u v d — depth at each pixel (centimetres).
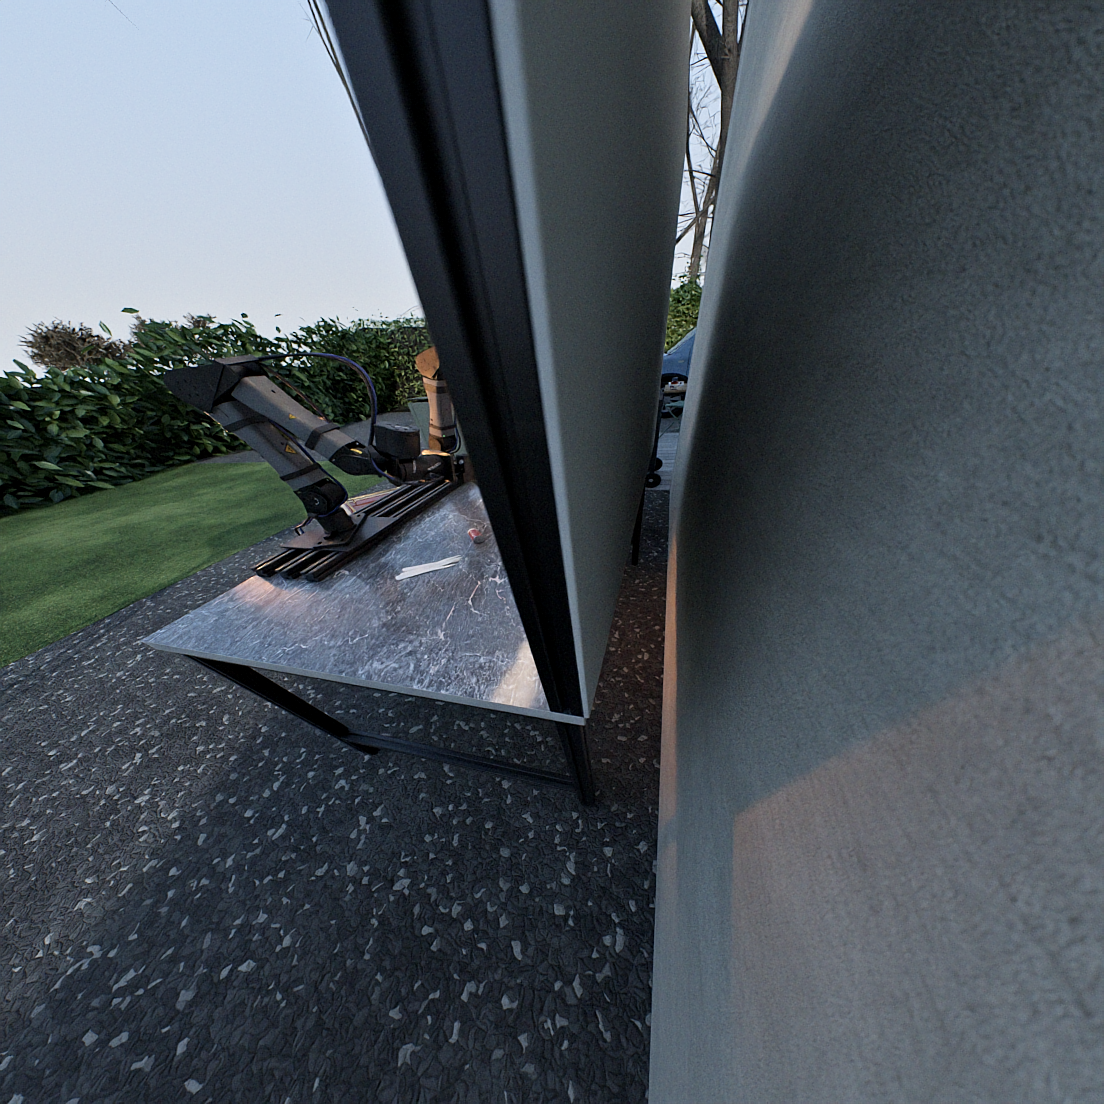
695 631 68.3
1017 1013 9.1
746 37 118.8
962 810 11.3
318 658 51.0
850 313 22.7
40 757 119.7
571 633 26.3
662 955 59.9
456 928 75.3
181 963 74.2
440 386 95.0
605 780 98.3
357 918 77.9
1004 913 9.7
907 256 17.6
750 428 45.2
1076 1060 7.9
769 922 23.2
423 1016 65.5
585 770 61.9
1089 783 8.3
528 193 9.5
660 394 261.2
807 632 23.1
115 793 106.8
